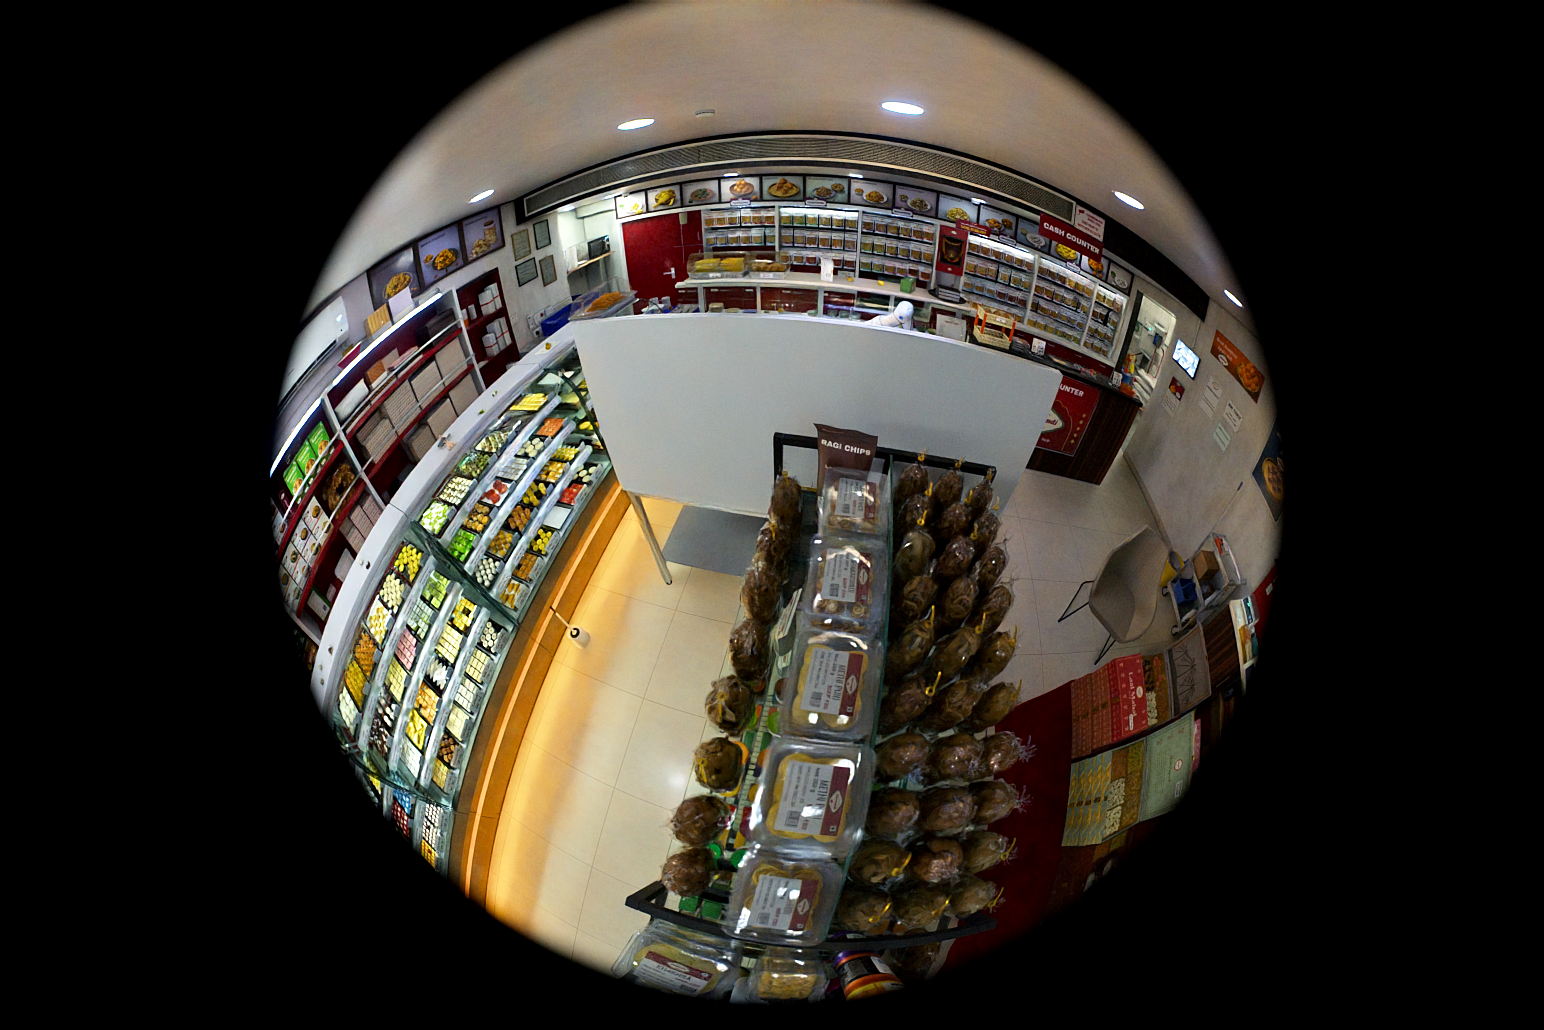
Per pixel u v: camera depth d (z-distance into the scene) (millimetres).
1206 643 1046
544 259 3062
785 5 198
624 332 1128
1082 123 329
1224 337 1064
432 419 1944
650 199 3526
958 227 3127
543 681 1784
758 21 275
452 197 938
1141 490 2870
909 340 975
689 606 2240
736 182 3298
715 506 1693
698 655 2016
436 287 1772
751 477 1488
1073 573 2261
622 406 1360
